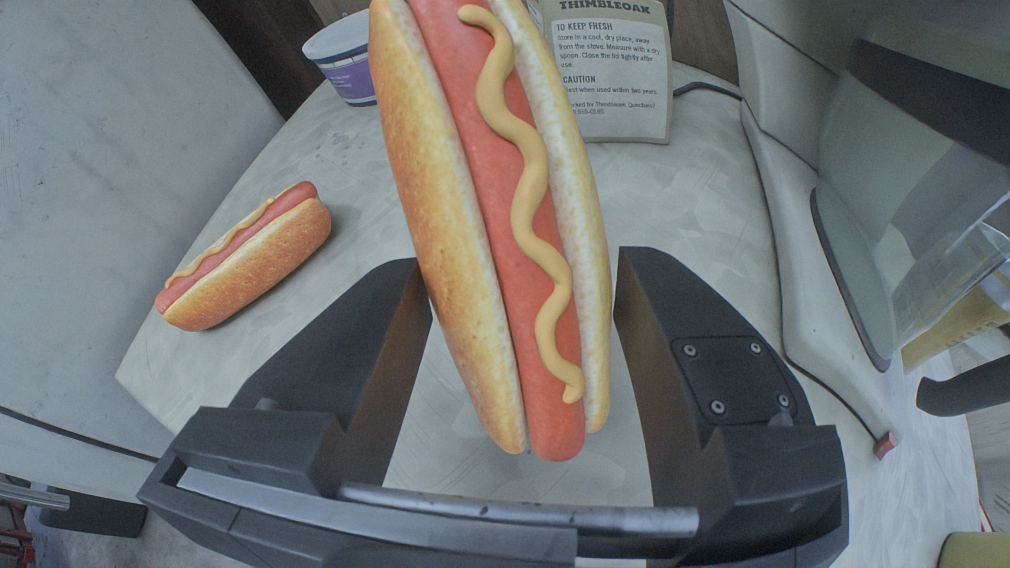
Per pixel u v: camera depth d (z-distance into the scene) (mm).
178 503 67
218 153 389
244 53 569
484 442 168
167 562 1351
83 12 189
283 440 63
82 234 304
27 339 289
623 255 83
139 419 421
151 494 71
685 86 166
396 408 94
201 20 292
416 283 110
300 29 439
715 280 135
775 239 107
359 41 255
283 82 622
